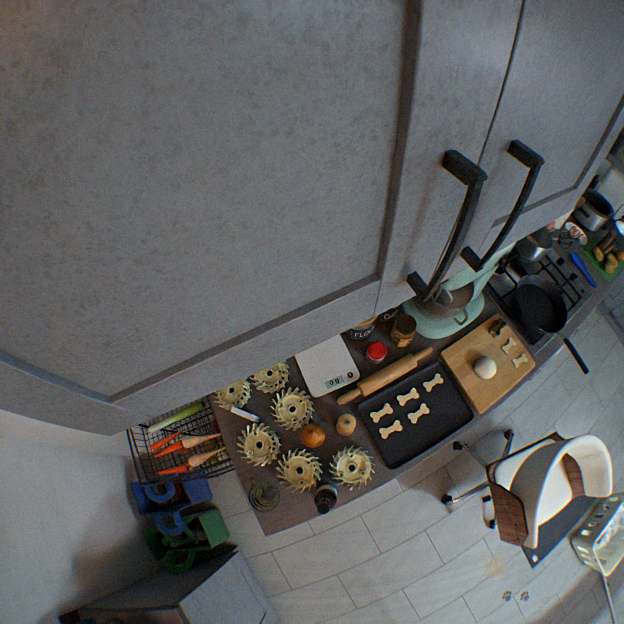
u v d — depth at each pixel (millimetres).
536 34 90
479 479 1350
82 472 1000
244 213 158
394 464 722
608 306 1619
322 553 1242
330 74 106
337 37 89
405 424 777
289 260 214
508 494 778
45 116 60
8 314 111
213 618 614
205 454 946
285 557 1239
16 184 70
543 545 1008
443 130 150
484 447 1444
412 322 822
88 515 862
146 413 298
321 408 830
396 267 281
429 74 110
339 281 274
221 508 1407
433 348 889
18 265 97
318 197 174
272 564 1217
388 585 1093
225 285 203
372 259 267
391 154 166
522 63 111
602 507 981
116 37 53
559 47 99
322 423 807
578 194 391
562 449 688
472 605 913
